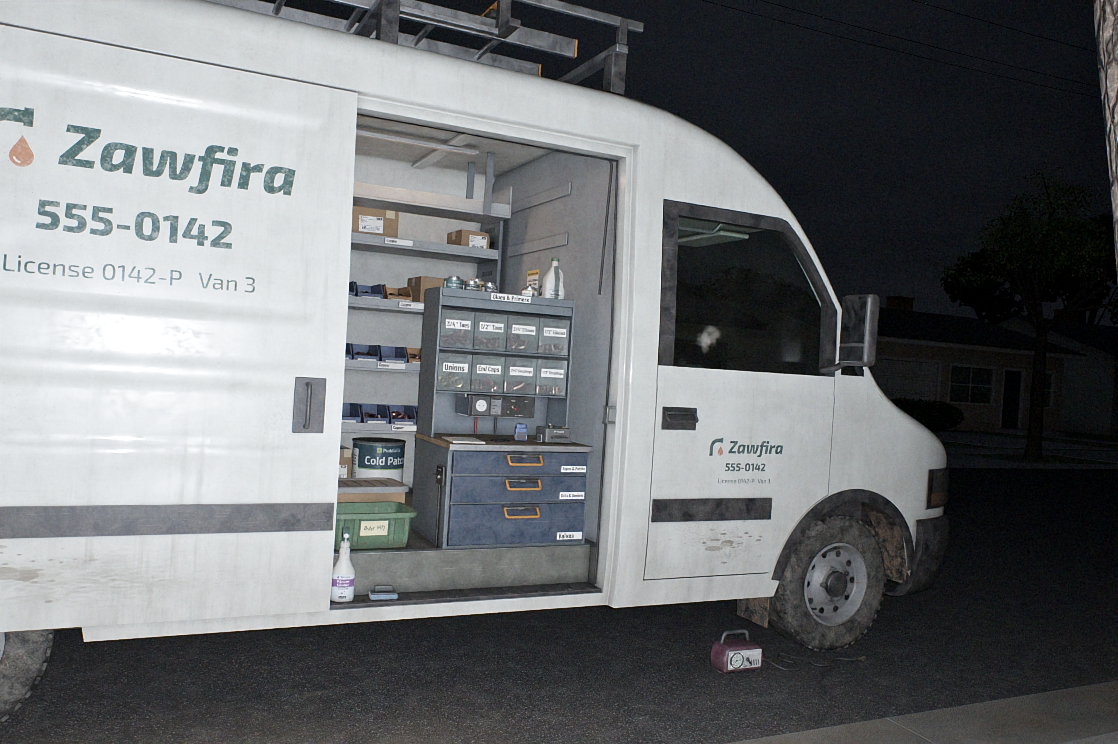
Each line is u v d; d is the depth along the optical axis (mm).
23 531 2751
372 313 5114
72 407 2808
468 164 4932
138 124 2898
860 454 4291
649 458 3749
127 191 2879
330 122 3164
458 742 3084
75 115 2819
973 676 4148
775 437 4040
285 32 3109
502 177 5187
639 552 3748
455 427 4079
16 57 2742
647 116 3758
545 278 4089
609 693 3639
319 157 3149
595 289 4063
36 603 2787
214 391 2989
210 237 2987
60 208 2794
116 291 2860
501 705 3440
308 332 3118
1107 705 3878
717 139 3946
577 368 4187
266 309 3062
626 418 3714
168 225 2931
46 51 2779
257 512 3054
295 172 3116
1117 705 3886
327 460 3159
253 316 3040
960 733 3457
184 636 4014
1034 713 3723
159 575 2935
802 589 4273
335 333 3160
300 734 3068
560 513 3810
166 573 2944
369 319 5111
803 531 4129
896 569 4577
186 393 2952
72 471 2810
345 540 3309
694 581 3892
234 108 3024
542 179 4665
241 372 3020
